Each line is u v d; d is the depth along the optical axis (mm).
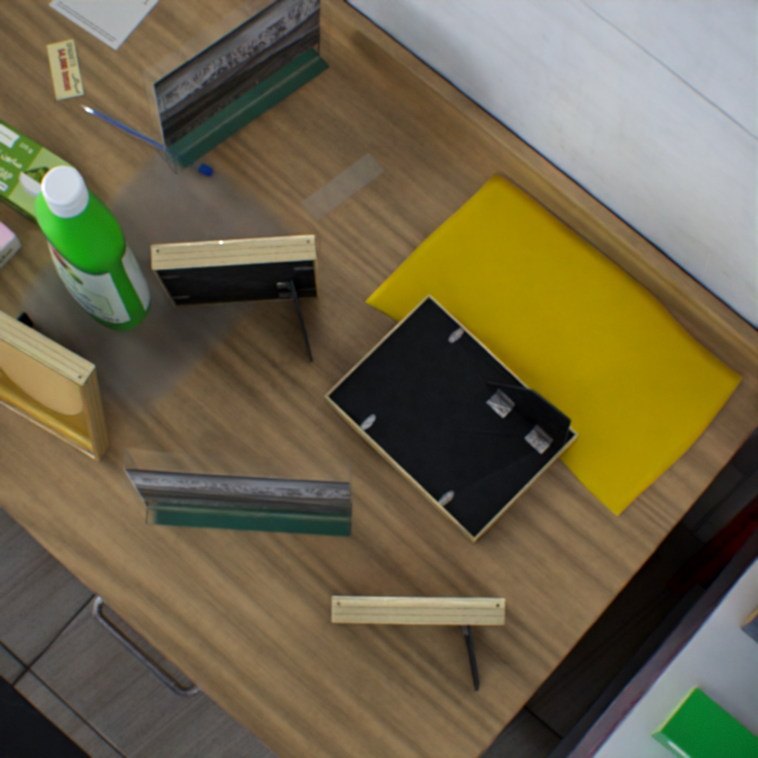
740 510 2001
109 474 1586
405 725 1531
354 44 1672
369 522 1577
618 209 1581
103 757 2354
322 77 1687
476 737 1528
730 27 1184
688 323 1626
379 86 1685
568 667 2390
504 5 1413
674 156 1411
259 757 2356
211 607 1556
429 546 1572
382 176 1661
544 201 1646
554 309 1626
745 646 1505
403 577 1564
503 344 1616
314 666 1544
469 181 1660
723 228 1451
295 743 1526
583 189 1602
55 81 1683
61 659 2388
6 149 1632
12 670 2383
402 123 1675
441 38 1558
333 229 1647
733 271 1505
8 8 1705
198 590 1560
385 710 1534
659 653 1852
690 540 2260
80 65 1689
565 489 1585
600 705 2233
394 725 1531
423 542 1572
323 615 1555
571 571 1566
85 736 2361
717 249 1493
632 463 1589
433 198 1655
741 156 1325
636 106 1388
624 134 1446
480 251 1639
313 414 1602
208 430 1597
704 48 1234
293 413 1602
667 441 1594
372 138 1671
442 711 1534
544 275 1634
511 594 1561
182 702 2374
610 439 1594
